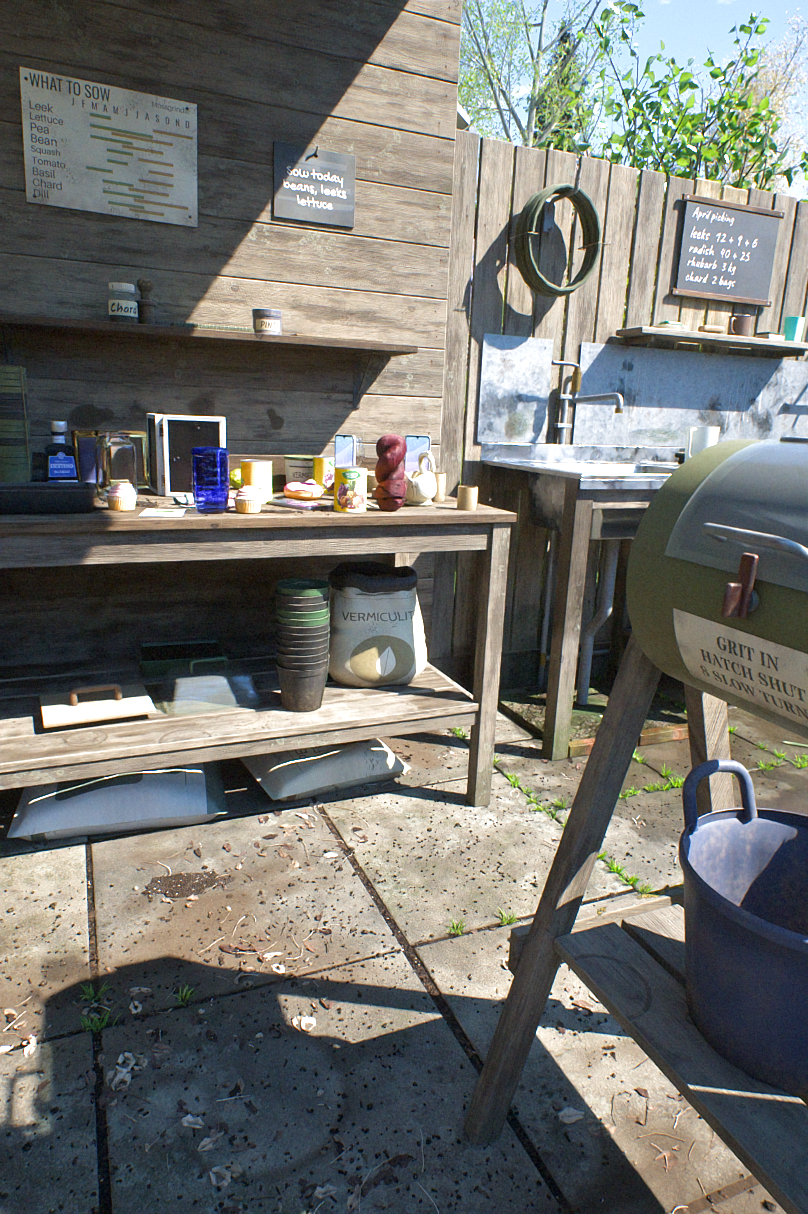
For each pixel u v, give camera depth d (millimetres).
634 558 883
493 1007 1371
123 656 2287
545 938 1062
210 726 1790
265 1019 1325
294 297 2231
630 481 2204
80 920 1561
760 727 2702
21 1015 1314
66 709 1782
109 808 1850
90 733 1727
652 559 856
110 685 1833
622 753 1034
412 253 2336
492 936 1560
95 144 1944
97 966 1442
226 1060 1239
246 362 2221
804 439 805
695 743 1114
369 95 2178
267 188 2132
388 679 2073
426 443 2176
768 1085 837
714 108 5065
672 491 864
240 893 1664
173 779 1931
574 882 1057
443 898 1678
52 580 2158
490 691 1998
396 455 1771
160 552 1595
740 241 2885
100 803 1845
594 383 2795
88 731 1754
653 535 861
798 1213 706
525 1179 1066
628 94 4396
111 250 2021
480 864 1810
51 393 2045
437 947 1521
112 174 1974
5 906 1594
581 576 2242
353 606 2018
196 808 1908
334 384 2337
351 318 2311
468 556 2774
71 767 1629
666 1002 951
